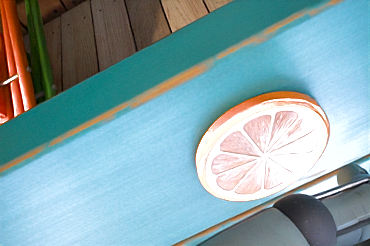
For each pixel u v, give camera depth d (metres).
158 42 0.182
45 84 0.721
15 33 0.718
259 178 0.217
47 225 0.209
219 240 0.108
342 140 0.225
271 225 0.109
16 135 0.184
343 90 0.194
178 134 0.185
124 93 0.170
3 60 0.738
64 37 1.043
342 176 0.177
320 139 0.205
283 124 0.189
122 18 0.984
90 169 0.187
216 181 0.208
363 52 0.179
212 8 0.859
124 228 0.230
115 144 0.179
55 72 0.961
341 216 0.118
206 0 0.885
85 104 0.177
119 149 0.182
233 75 0.168
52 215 0.204
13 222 0.200
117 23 0.979
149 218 0.230
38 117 0.185
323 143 0.208
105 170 0.190
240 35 0.163
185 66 0.165
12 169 0.174
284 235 0.107
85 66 0.924
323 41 0.168
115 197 0.207
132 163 0.191
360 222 0.118
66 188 0.192
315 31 0.163
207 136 0.184
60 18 1.122
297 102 0.180
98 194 0.202
